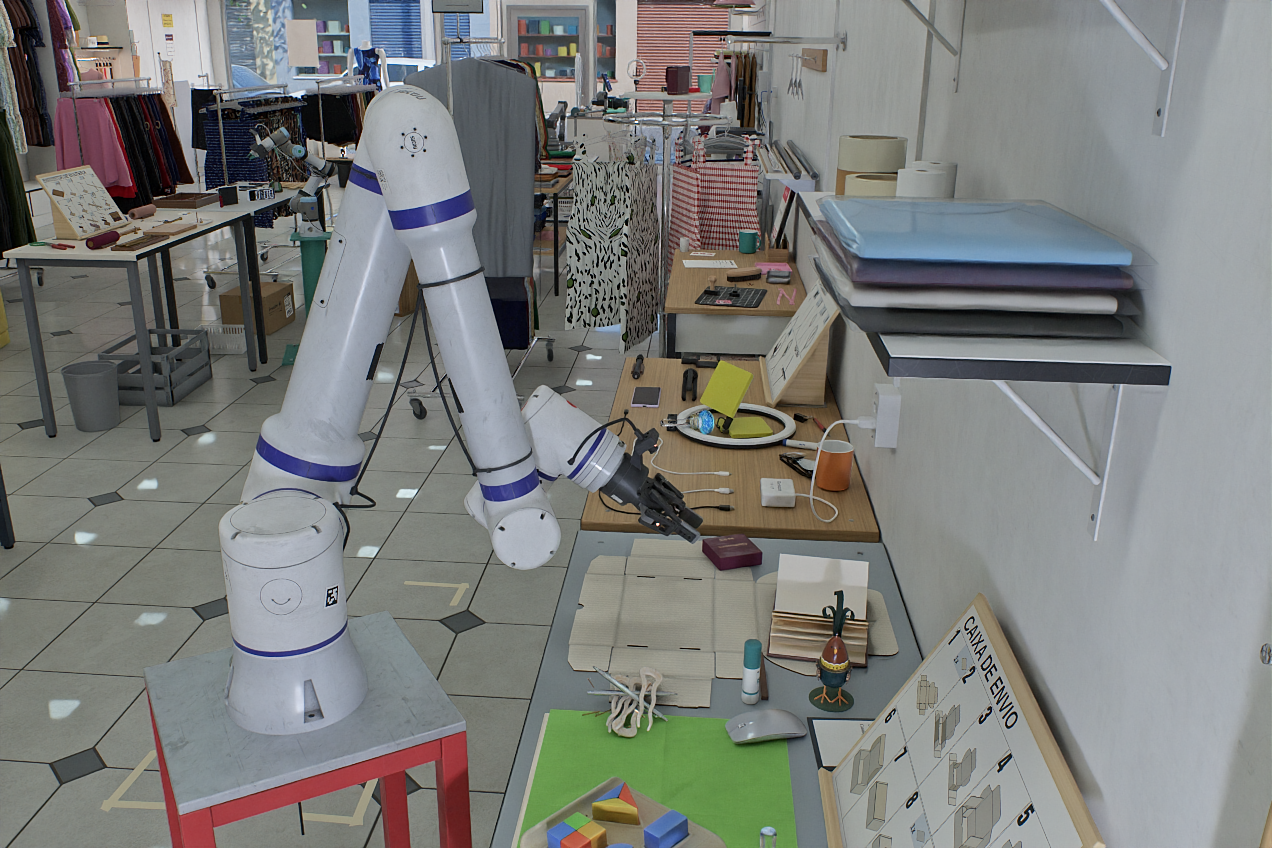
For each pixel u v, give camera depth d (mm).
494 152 5027
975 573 1424
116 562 3739
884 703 1593
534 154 5047
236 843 2439
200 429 5017
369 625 1761
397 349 6338
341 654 1524
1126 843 898
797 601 1804
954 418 1574
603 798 1332
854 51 2825
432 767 2706
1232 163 757
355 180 1514
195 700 1555
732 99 7651
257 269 5867
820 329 2808
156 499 4252
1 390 5539
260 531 1430
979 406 1434
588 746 1487
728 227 5222
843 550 2073
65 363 6006
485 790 2626
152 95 9476
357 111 9674
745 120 7690
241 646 1478
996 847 1020
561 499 4297
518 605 3489
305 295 6072
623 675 1625
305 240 5902
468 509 1713
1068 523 1072
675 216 5155
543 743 1492
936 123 1768
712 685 1634
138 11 12800
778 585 1822
